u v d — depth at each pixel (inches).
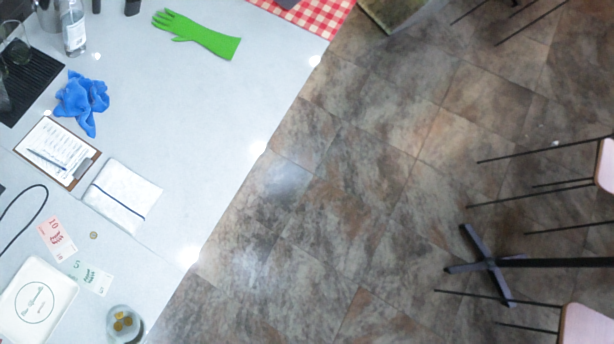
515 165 68.73
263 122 28.22
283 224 65.12
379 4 81.83
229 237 64.38
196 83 29.61
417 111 73.25
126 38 31.39
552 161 68.94
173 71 30.07
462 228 63.76
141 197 25.70
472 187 67.24
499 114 72.77
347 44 79.58
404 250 63.19
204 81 29.67
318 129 72.02
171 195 26.14
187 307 60.21
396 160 69.40
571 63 77.05
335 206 66.23
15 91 29.35
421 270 61.93
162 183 26.48
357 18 82.21
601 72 76.13
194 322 59.36
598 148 51.41
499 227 64.46
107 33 31.61
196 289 61.24
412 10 73.03
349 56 78.40
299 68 30.03
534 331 58.27
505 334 58.16
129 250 24.73
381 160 69.43
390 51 78.75
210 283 61.70
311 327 58.88
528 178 67.75
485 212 65.49
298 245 63.73
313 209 66.07
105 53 30.83
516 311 59.39
